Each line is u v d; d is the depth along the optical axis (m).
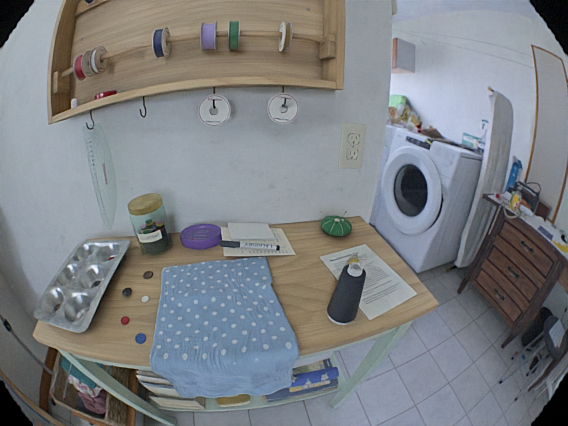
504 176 1.158
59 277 0.304
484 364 0.720
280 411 0.727
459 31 1.173
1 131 0.213
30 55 0.165
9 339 0.277
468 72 1.310
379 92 0.469
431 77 1.808
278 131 0.474
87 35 0.239
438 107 1.845
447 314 1.127
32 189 0.354
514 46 0.642
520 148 0.997
